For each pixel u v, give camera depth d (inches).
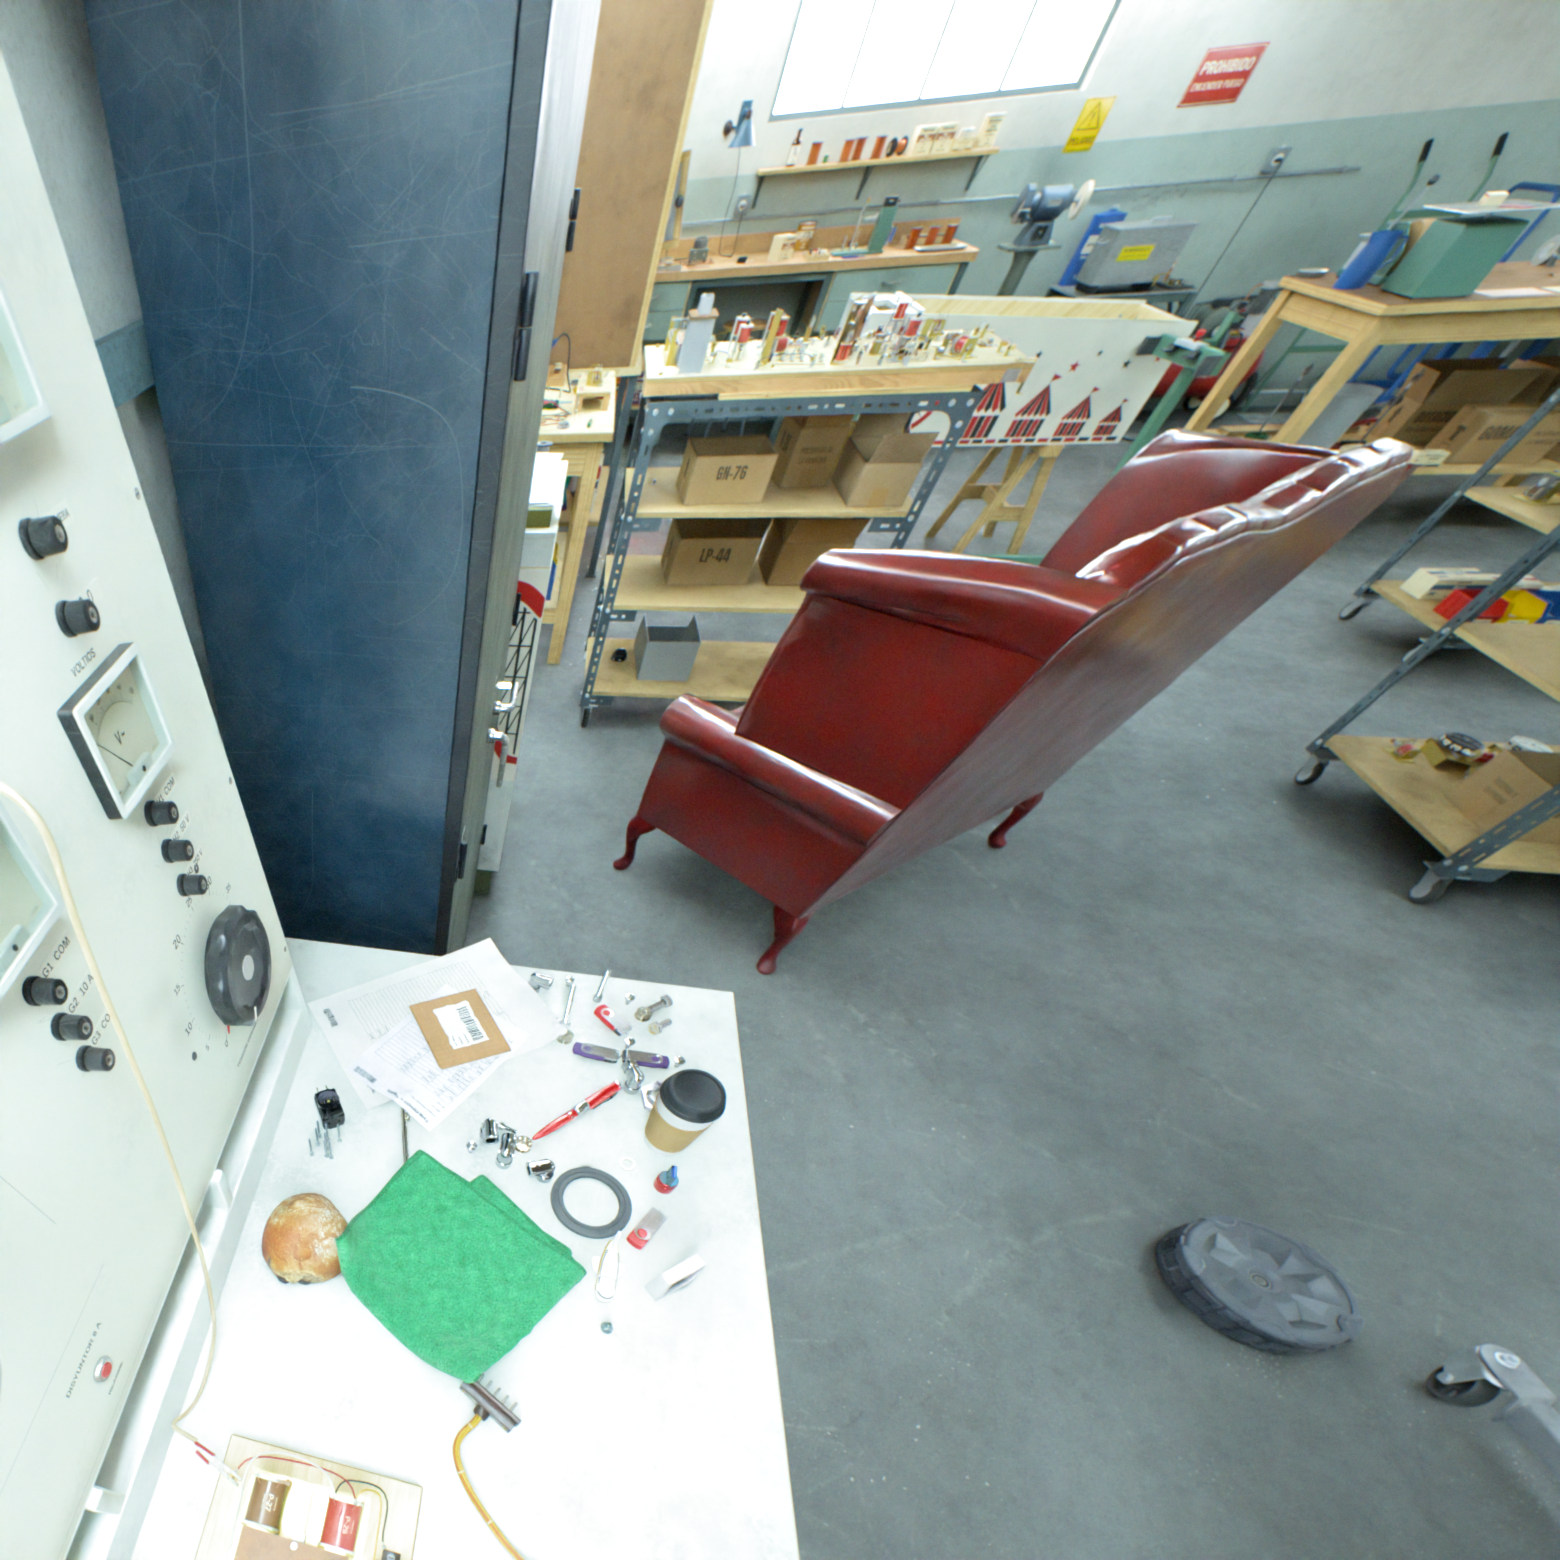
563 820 104.98
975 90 170.02
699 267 185.71
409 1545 23.01
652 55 104.04
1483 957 78.19
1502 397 135.53
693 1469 24.12
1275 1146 66.79
